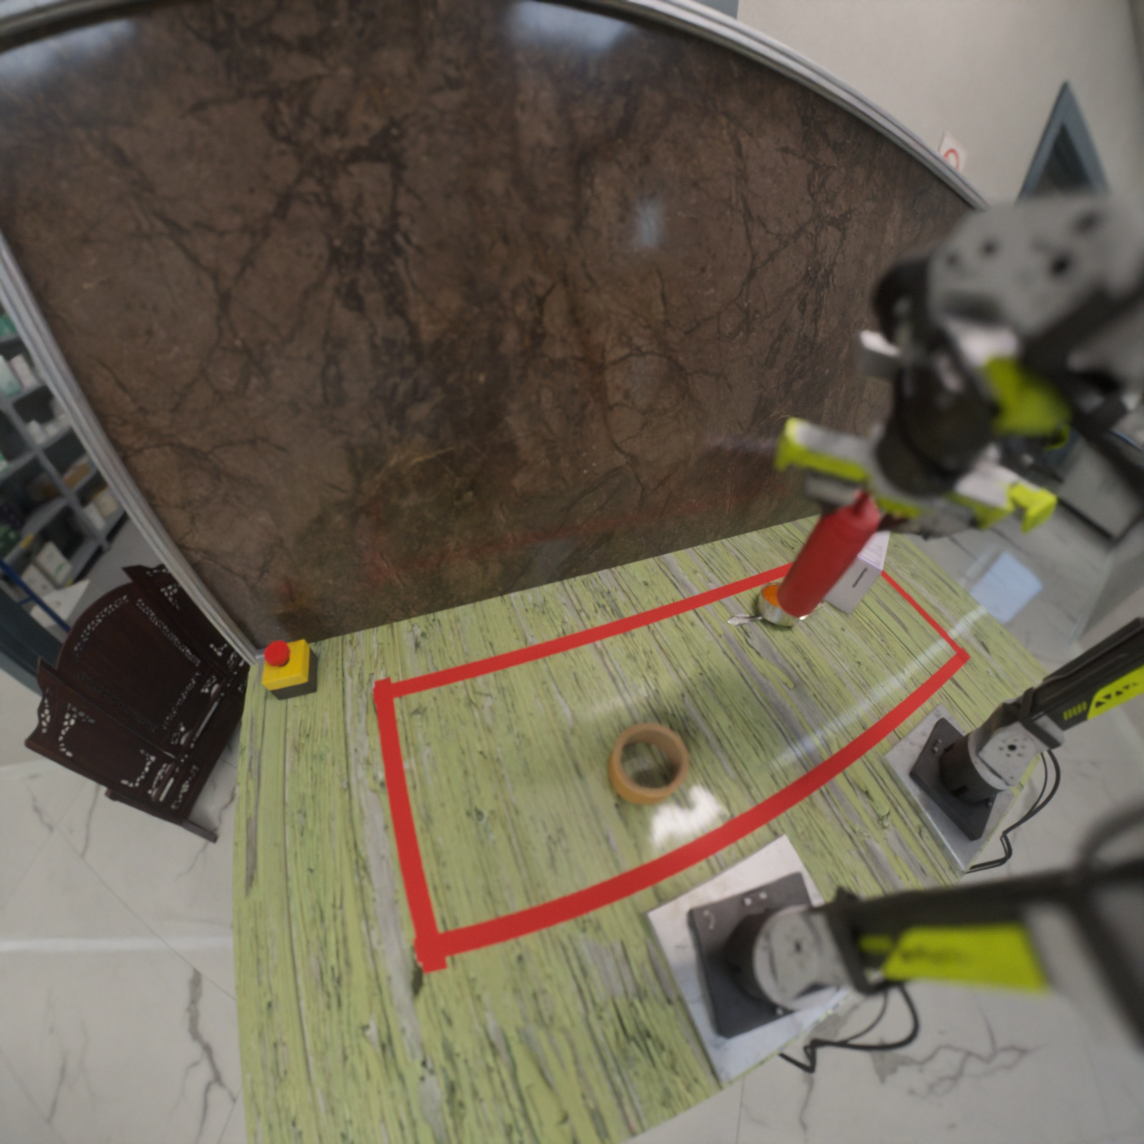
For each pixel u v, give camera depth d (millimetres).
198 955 633
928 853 327
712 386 518
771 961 230
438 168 252
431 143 234
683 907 328
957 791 352
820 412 624
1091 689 199
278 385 338
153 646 808
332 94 179
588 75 215
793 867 343
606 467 564
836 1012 554
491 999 276
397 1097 198
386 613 616
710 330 452
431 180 258
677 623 632
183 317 254
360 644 603
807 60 202
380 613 611
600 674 567
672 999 269
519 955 310
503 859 385
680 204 326
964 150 443
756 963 230
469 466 491
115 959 555
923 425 157
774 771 444
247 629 533
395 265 303
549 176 281
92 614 628
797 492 773
